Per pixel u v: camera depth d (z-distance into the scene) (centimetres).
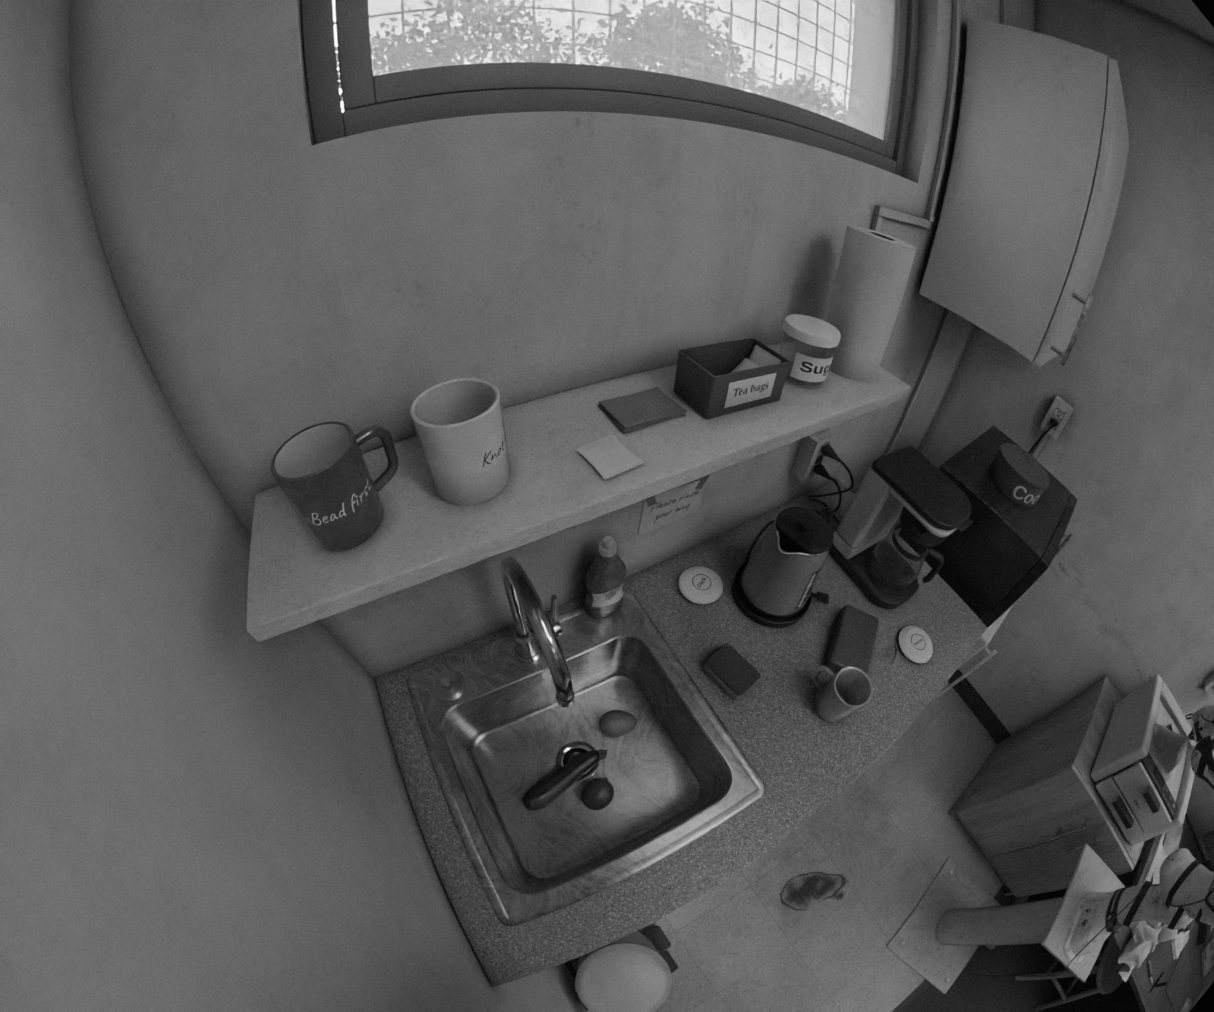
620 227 44.3
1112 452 71.4
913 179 56.4
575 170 37.6
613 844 70.3
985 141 43.1
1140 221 35.6
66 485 15.5
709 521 97.6
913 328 88.1
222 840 18.1
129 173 16.5
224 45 13.9
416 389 46.8
